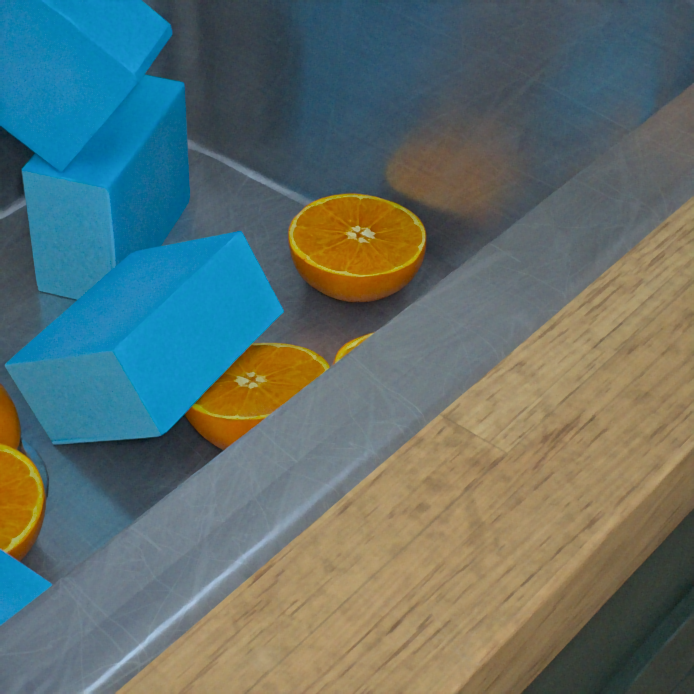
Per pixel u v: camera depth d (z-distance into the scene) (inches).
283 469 19.26
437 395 20.19
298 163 36.17
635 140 24.46
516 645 17.94
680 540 25.77
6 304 33.62
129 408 28.67
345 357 20.83
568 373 20.75
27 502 27.80
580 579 18.68
